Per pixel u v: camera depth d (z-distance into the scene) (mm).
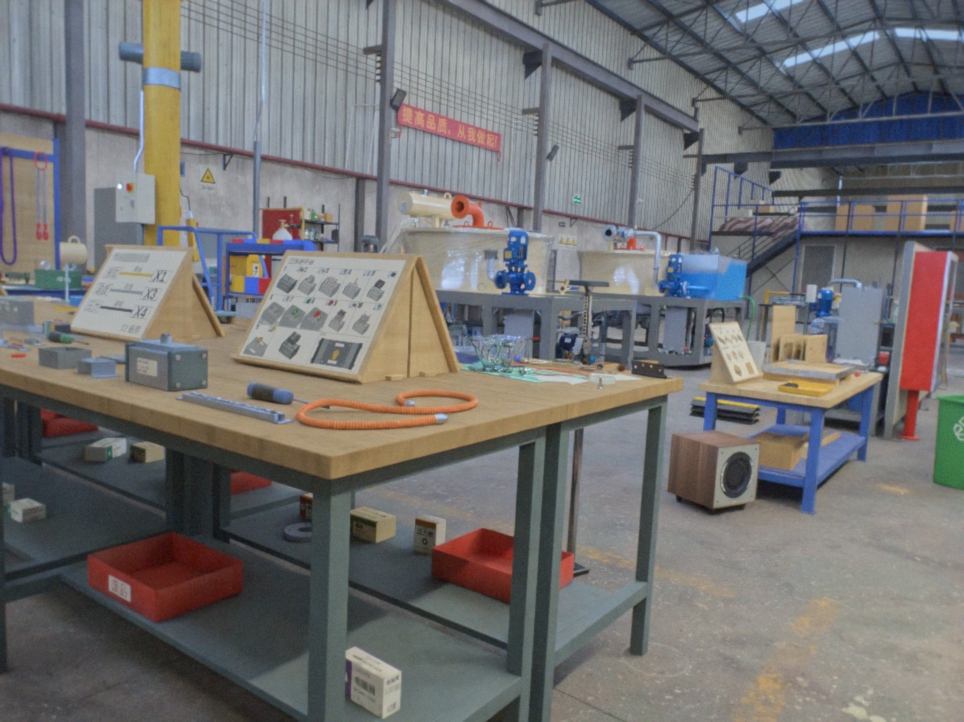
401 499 3448
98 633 2086
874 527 3388
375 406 1321
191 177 11082
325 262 1883
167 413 1238
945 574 2855
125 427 1378
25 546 2117
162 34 5254
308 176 12849
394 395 1520
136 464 3012
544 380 1826
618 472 4134
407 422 1208
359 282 1781
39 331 2360
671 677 2006
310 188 12913
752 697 1928
